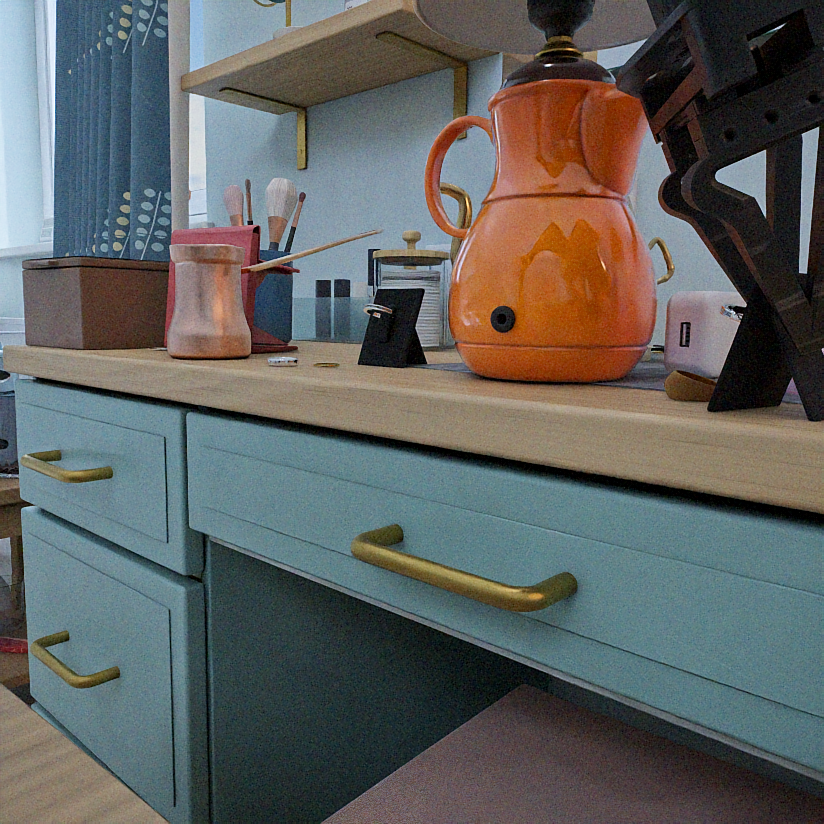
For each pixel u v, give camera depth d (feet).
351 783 2.131
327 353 2.086
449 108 3.067
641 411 0.904
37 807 0.786
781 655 0.804
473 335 1.249
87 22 3.750
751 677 0.828
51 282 2.162
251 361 1.709
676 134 0.956
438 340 2.347
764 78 0.728
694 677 0.879
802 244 2.207
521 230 1.194
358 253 3.504
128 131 3.594
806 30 0.621
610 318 1.178
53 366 2.057
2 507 4.089
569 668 0.997
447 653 2.403
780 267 0.785
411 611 1.194
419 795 1.765
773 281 0.790
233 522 1.527
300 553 1.381
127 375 1.764
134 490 1.804
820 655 0.778
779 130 0.721
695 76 0.695
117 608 1.921
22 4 7.086
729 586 0.837
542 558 1.007
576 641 0.986
